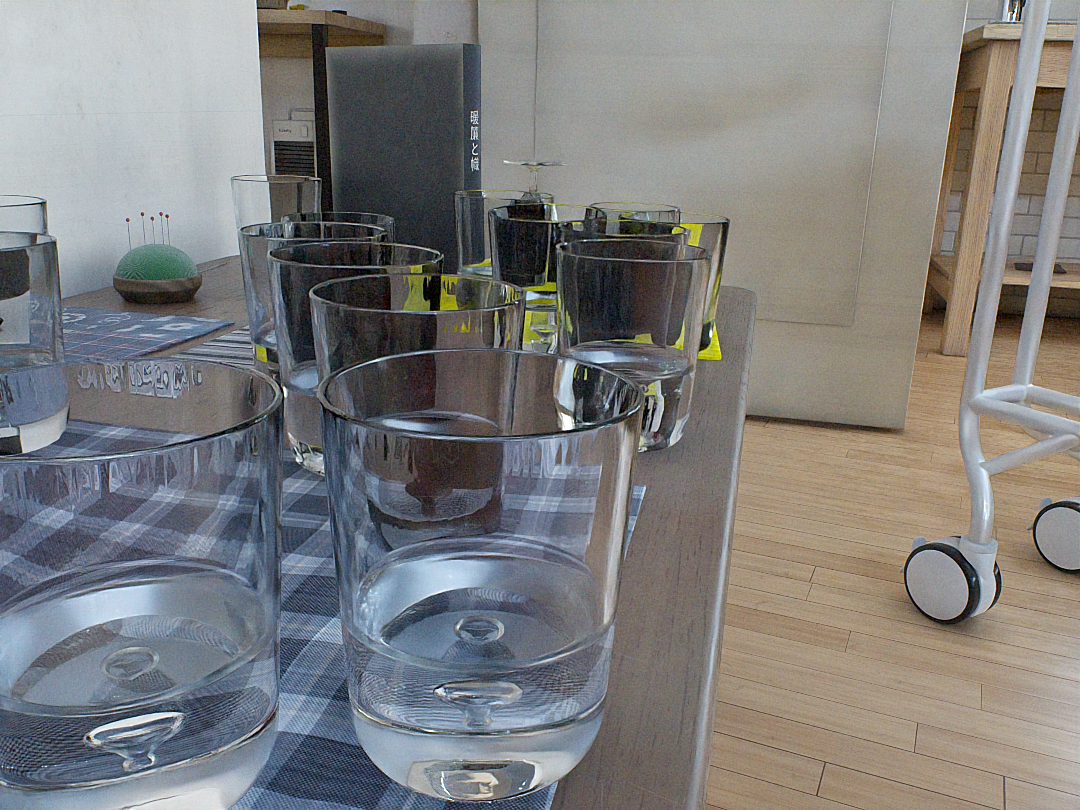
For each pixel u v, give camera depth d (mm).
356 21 3292
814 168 1903
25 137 818
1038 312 1324
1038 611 1302
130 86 944
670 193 1978
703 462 501
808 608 1291
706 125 1926
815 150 1893
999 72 2488
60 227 868
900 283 1932
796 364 2024
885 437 1997
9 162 803
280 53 3625
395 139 873
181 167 1038
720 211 1966
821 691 1105
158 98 988
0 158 793
